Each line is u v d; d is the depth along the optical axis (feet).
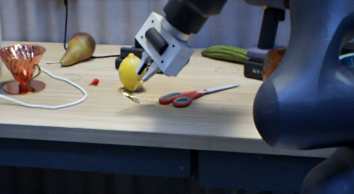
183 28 5.911
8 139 6.414
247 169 6.022
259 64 6.841
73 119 6.296
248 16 7.539
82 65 7.414
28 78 6.863
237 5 7.574
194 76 7.046
